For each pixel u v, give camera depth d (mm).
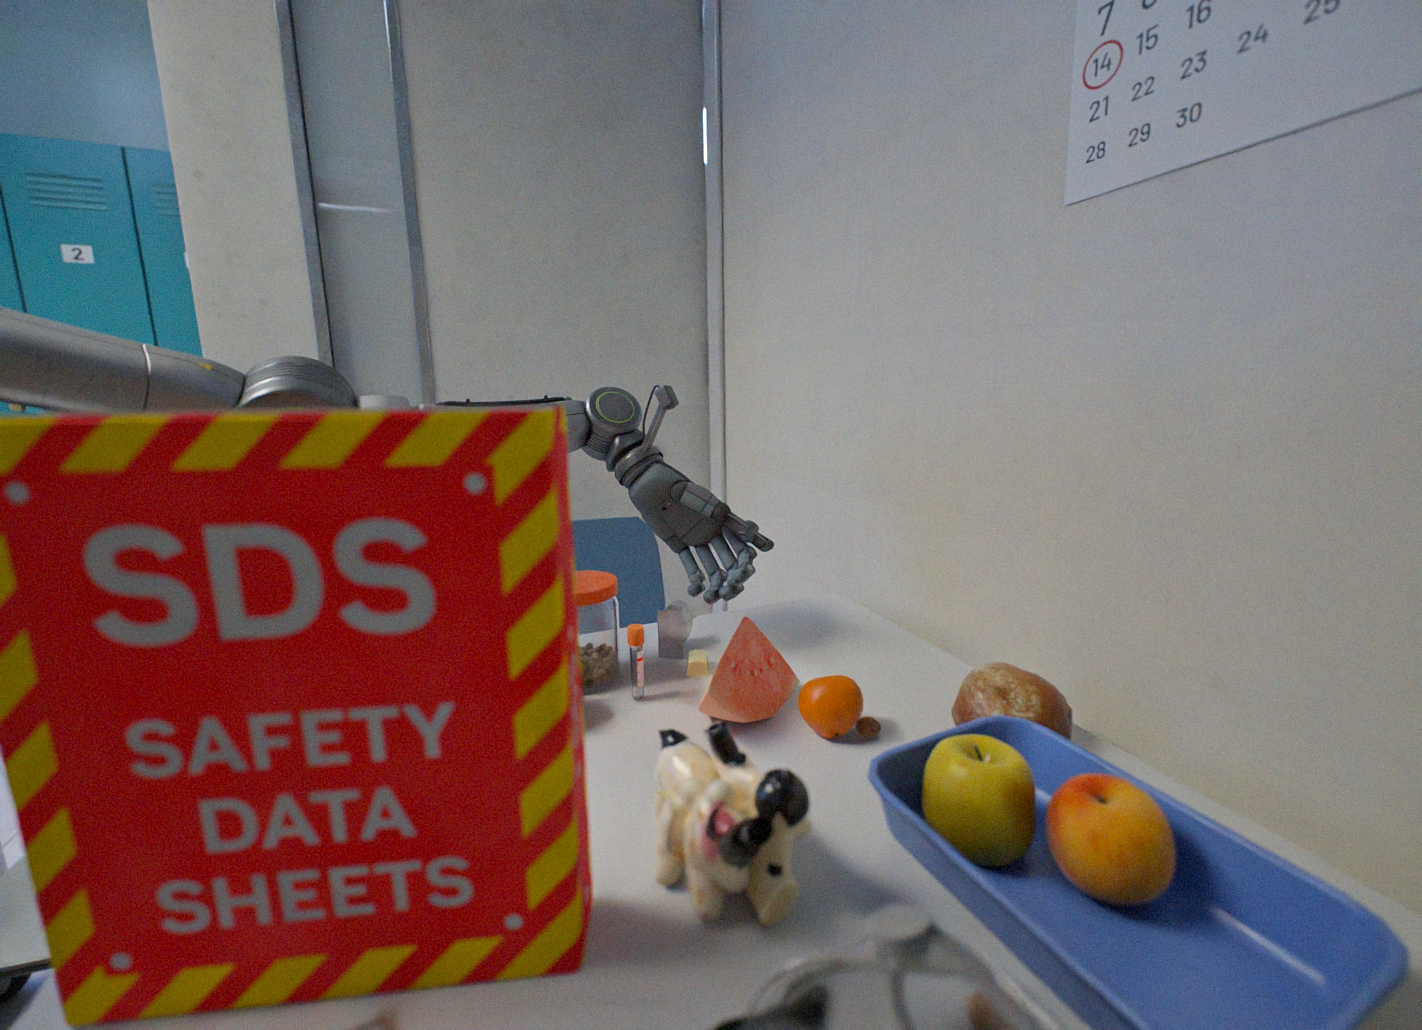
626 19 1281
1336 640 426
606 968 344
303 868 311
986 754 436
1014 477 669
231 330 1107
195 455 272
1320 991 324
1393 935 304
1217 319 478
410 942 325
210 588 282
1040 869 409
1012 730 501
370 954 324
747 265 1246
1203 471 495
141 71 2261
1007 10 632
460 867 321
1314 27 409
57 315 1913
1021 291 642
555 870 327
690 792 401
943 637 794
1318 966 331
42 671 281
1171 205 502
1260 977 333
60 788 291
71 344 493
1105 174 548
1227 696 492
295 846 309
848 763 527
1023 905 381
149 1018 318
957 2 691
